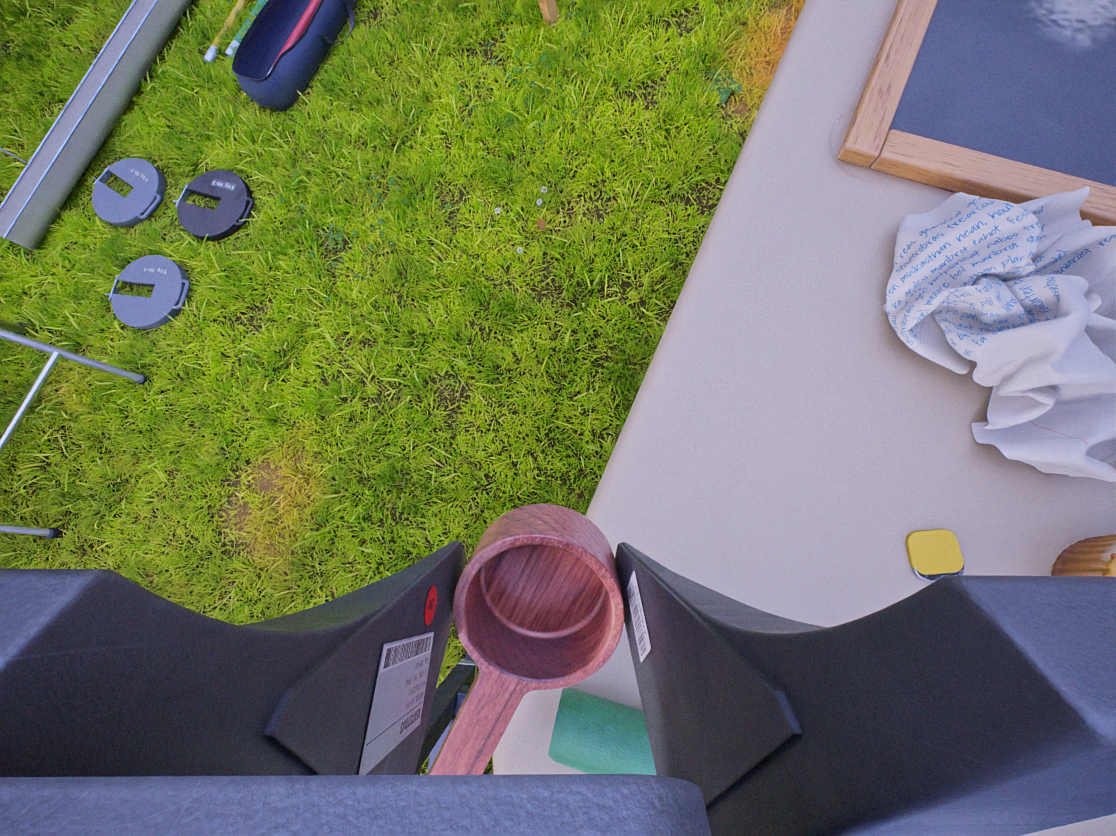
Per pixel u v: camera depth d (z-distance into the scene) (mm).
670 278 1031
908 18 252
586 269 1045
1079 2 245
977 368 203
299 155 1204
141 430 1109
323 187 1175
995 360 196
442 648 117
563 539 114
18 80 1353
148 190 1217
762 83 1086
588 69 1149
